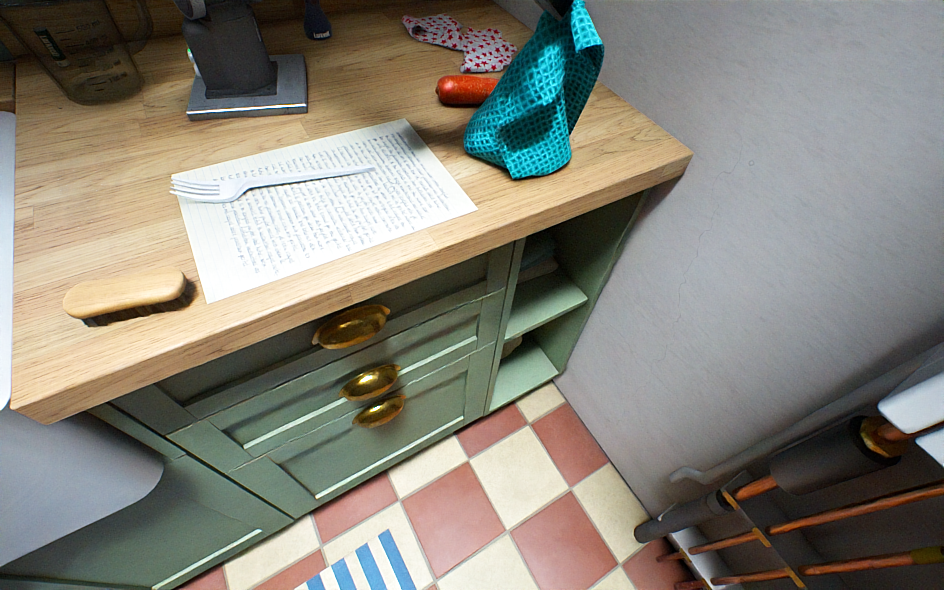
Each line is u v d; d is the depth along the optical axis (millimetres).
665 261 774
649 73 658
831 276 542
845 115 468
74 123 556
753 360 691
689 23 577
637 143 635
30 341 377
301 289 433
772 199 569
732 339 712
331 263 455
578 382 1239
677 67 615
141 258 439
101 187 493
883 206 469
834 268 535
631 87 696
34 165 505
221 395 531
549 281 1006
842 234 513
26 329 383
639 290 863
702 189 654
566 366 1265
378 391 685
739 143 579
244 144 559
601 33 707
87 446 438
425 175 551
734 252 647
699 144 630
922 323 478
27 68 619
